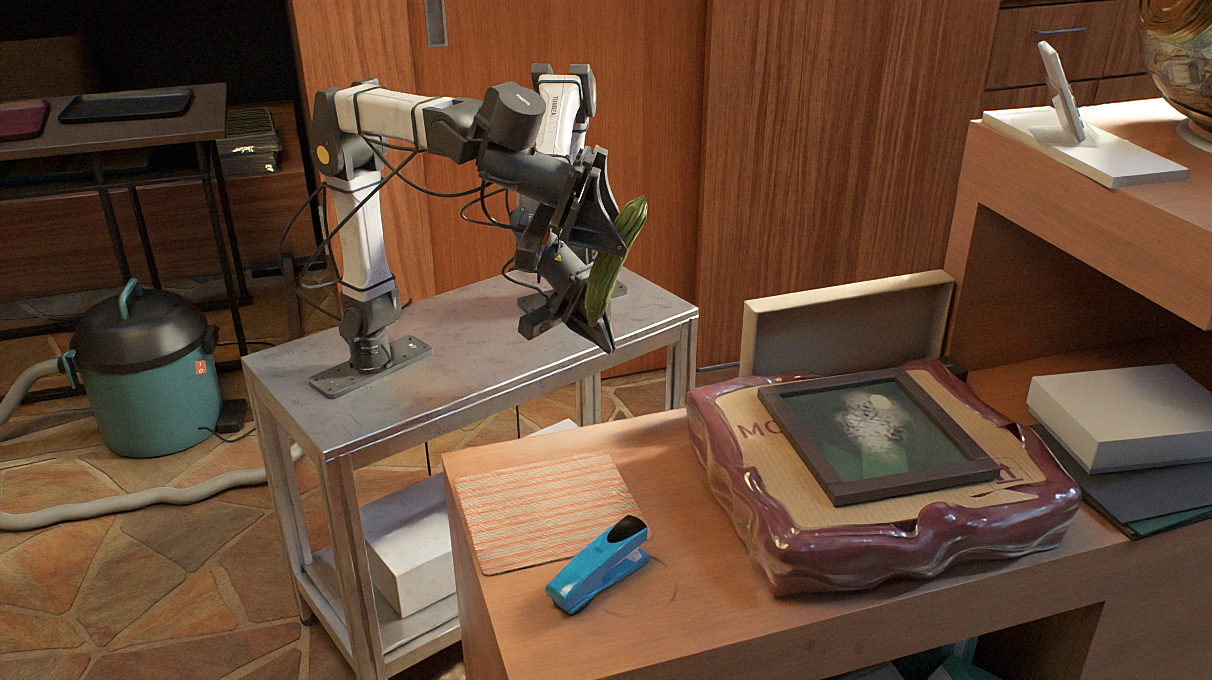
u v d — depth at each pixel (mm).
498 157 1183
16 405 2378
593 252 1742
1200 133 1285
